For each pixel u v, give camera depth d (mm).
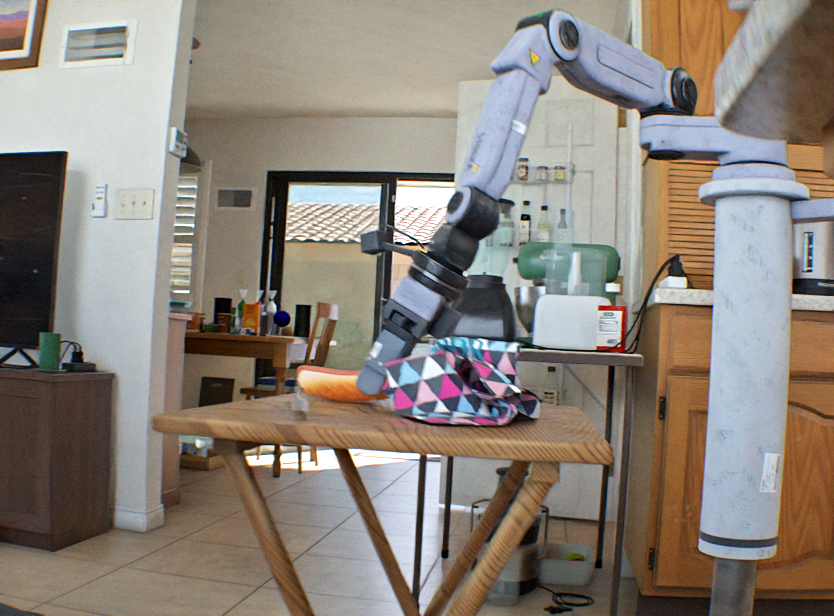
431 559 2945
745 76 430
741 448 1145
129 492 3061
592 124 3832
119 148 3132
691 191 2422
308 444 667
